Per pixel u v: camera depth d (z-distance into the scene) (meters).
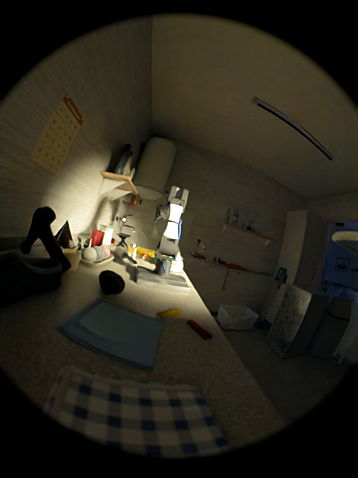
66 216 0.708
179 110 1.487
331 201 1.841
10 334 0.097
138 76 0.776
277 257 2.454
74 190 0.718
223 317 2.015
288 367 1.023
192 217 2.099
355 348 0.663
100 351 0.168
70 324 0.193
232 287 2.368
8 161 0.238
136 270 0.643
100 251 0.588
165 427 0.070
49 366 0.098
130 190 1.327
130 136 1.268
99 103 0.576
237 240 2.351
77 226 0.863
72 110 0.422
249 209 2.361
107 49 0.318
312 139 1.052
